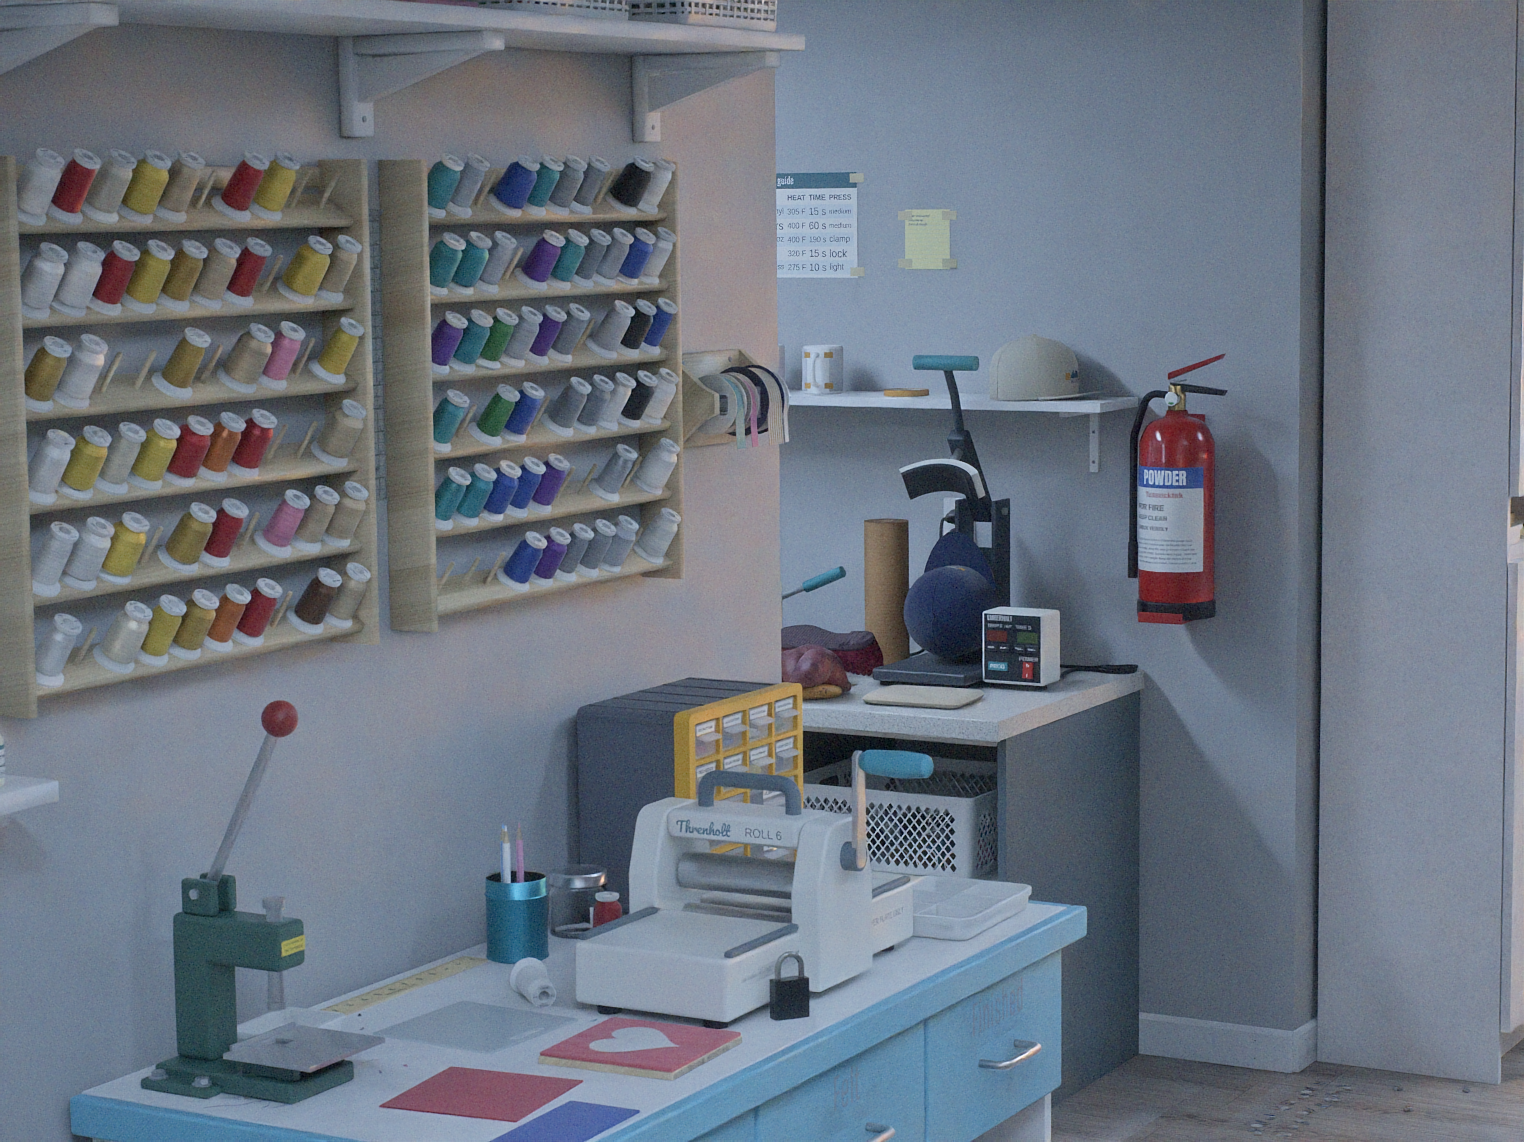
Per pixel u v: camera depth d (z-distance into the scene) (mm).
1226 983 6217
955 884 3836
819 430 6532
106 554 2968
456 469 3471
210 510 3094
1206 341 6090
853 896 3406
